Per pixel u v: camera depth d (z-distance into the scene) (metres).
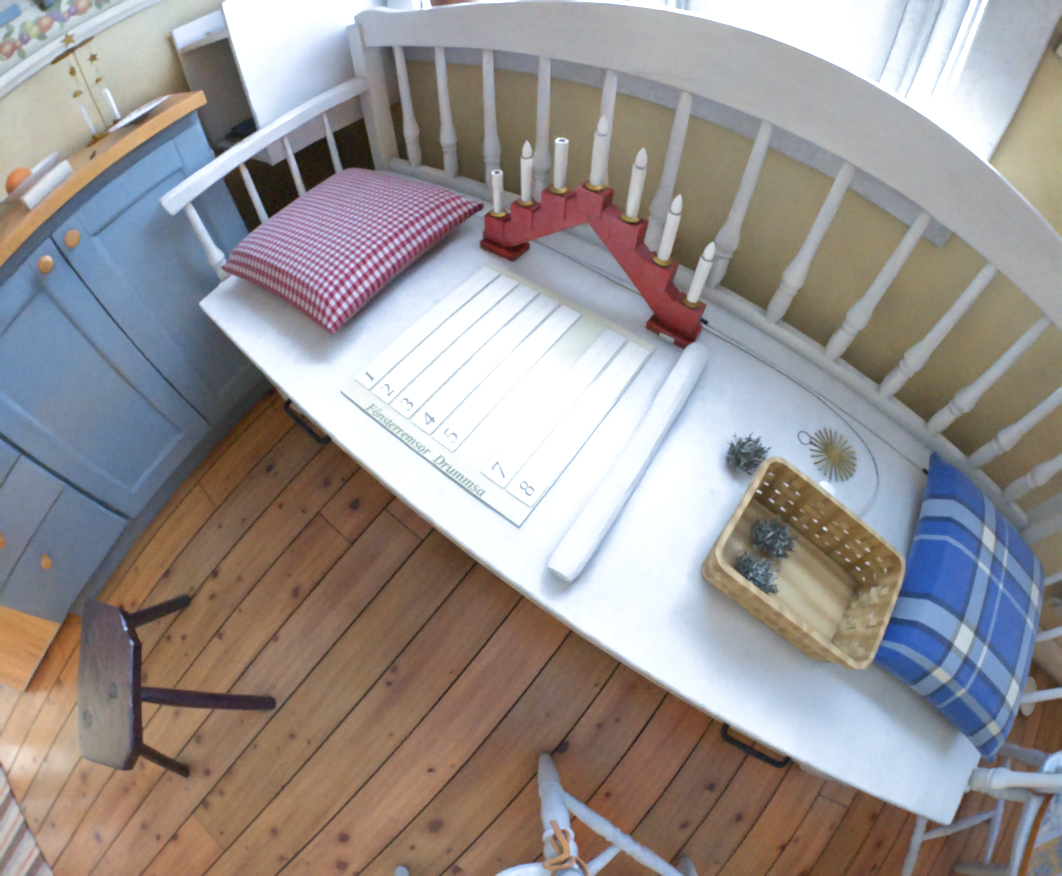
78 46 0.302
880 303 0.603
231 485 1.018
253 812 0.610
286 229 0.651
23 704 0.568
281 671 0.798
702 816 0.650
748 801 0.657
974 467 0.507
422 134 0.980
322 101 0.680
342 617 0.872
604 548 0.501
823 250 0.618
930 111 0.320
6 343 0.396
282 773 0.675
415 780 0.701
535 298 0.693
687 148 0.644
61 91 0.382
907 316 0.576
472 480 0.538
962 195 0.297
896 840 0.515
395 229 0.648
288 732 0.728
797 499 0.475
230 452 1.067
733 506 0.525
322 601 0.887
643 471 0.519
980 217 0.295
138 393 0.748
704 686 0.418
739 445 0.558
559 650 0.853
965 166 0.270
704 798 0.673
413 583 0.918
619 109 0.657
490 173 0.784
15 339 0.413
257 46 0.520
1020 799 0.256
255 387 1.116
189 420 0.916
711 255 0.515
